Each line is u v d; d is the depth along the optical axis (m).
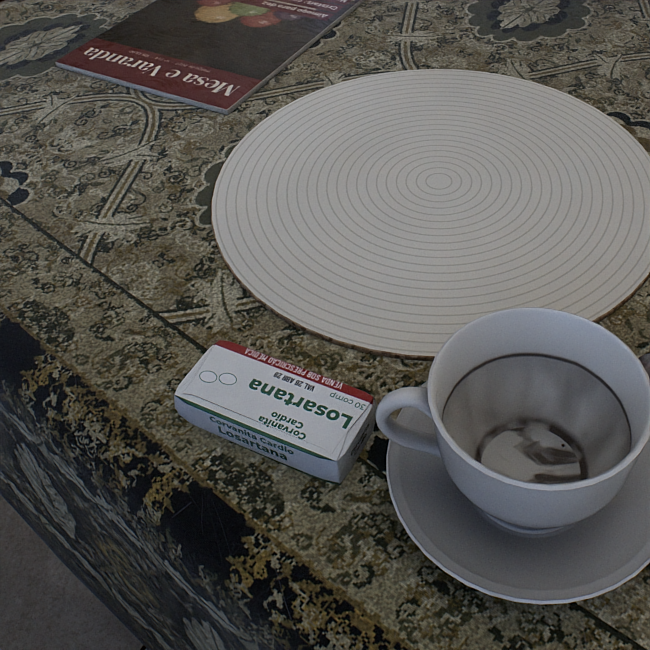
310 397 0.446
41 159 0.673
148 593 0.498
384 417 0.390
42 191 0.637
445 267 0.555
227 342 0.479
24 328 0.511
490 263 0.557
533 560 0.375
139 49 0.817
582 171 0.640
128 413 0.457
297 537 0.395
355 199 0.617
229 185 0.634
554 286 0.537
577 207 0.604
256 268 0.557
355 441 0.427
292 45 0.817
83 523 0.526
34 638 1.048
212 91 0.747
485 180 0.634
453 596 0.371
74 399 0.466
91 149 0.684
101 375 0.480
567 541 0.386
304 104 0.730
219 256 0.573
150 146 0.687
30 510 0.641
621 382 0.403
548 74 0.773
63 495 0.526
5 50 0.834
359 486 0.422
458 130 0.691
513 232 0.583
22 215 0.612
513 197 0.616
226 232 0.588
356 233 0.585
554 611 0.365
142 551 0.451
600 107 0.723
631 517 0.389
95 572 0.582
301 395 0.447
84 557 0.582
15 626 1.061
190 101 0.737
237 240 0.581
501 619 0.362
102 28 0.871
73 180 0.649
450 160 0.656
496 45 0.822
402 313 0.520
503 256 0.562
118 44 0.827
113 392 0.469
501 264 0.556
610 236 0.577
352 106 0.726
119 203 0.624
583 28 0.849
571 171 0.641
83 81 0.779
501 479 0.342
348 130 0.694
